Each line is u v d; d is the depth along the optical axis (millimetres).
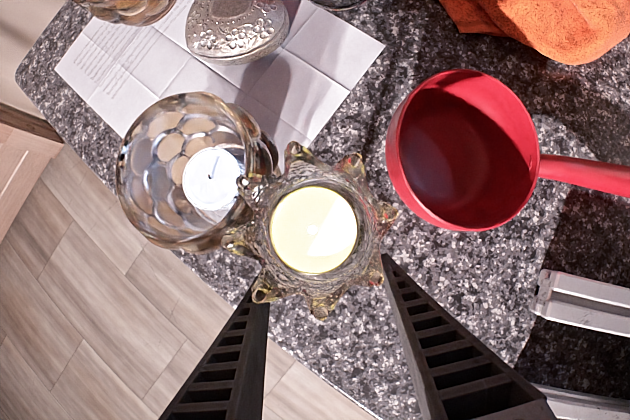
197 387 108
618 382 222
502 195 240
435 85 238
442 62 283
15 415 1163
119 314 1197
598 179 224
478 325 244
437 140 262
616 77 264
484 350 104
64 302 1229
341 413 1058
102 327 1195
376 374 246
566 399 203
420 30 290
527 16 256
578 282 214
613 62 267
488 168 259
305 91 291
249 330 134
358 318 255
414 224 263
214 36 278
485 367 100
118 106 310
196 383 110
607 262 240
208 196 242
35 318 1231
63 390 1164
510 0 257
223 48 280
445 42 286
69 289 1236
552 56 258
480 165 262
